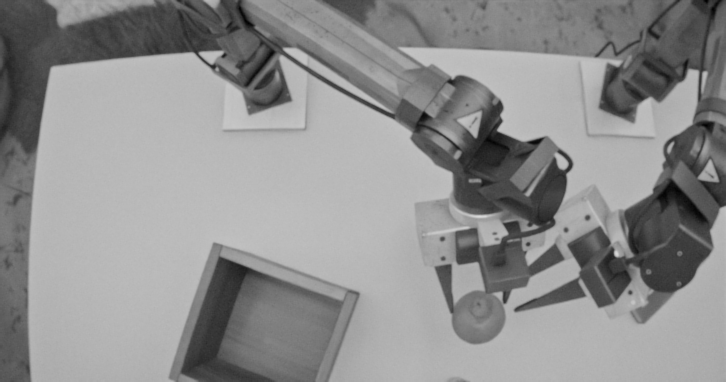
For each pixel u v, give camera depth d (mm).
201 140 931
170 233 907
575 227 539
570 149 918
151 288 893
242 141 929
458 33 1732
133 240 906
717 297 869
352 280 890
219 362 831
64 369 870
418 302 883
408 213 906
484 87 465
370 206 908
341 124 931
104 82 954
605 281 451
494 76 941
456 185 550
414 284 888
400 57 478
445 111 461
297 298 872
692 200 435
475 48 1723
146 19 1765
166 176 923
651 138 915
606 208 556
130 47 1750
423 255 583
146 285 894
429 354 869
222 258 718
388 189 912
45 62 1753
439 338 873
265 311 870
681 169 431
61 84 957
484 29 1734
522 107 931
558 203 507
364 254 897
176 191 918
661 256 436
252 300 873
